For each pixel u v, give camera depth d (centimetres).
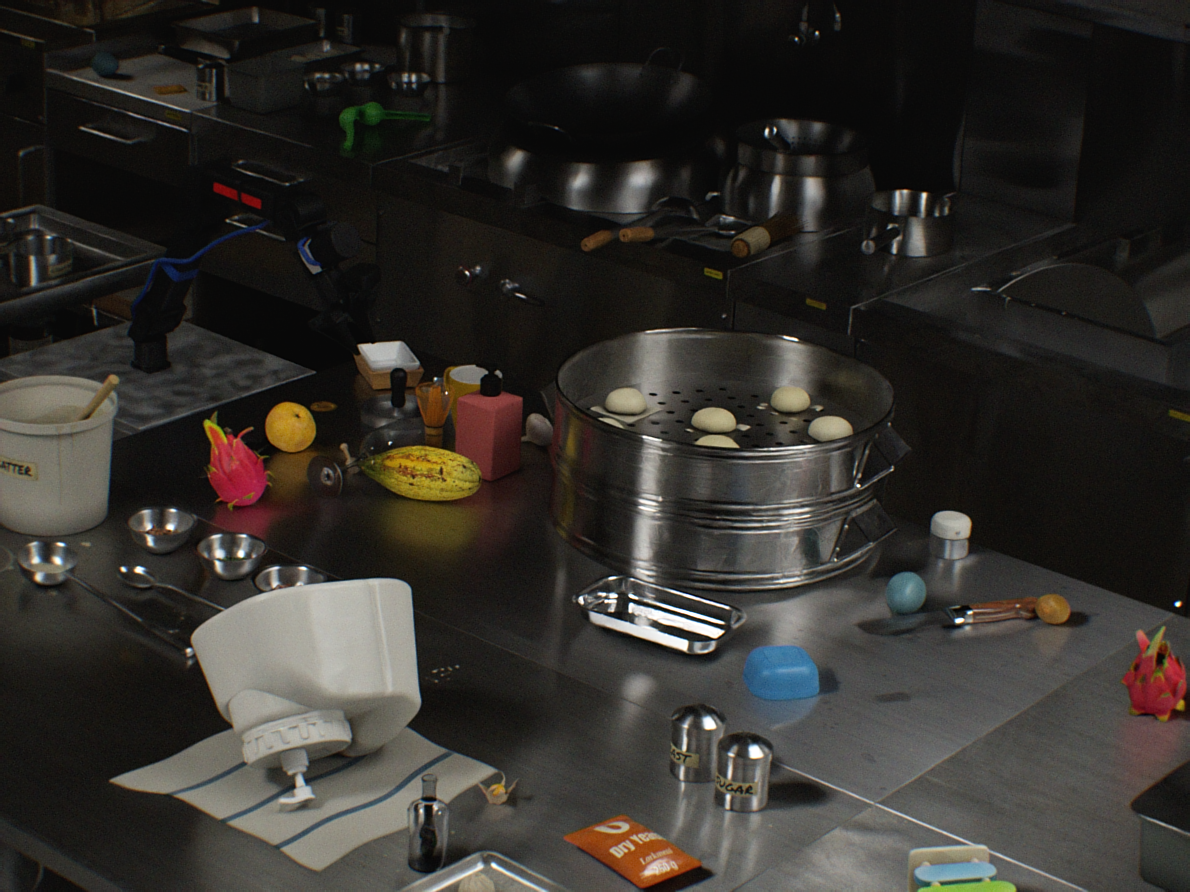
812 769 357.9
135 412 476.9
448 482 429.9
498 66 692.9
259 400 471.8
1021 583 416.0
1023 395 515.4
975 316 534.3
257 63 654.6
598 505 410.7
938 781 356.2
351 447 454.0
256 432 458.1
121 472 439.3
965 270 561.1
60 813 337.0
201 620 390.4
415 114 642.9
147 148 658.3
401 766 353.2
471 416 441.5
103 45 690.3
